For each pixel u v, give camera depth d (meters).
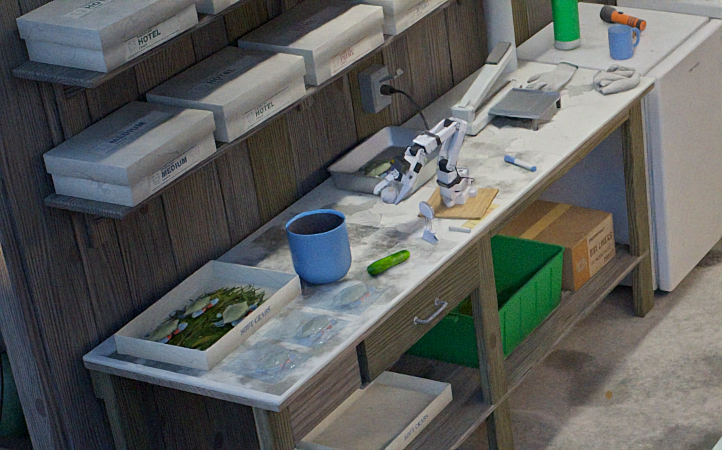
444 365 5.750
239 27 5.039
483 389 5.521
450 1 5.502
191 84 4.742
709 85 6.467
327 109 5.480
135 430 4.801
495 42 6.087
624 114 5.997
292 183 5.386
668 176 6.286
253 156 5.196
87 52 4.218
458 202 5.277
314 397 4.662
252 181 5.212
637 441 5.757
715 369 6.101
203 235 5.057
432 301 5.067
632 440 5.764
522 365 5.723
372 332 4.819
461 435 5.400
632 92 5.939
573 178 6.428
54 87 4.429
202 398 5.178
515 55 6.144
